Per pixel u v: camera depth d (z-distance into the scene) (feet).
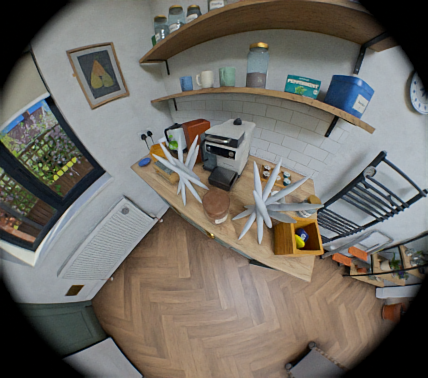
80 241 1.389
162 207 4.416
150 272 2.839
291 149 1.688
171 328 1.514
